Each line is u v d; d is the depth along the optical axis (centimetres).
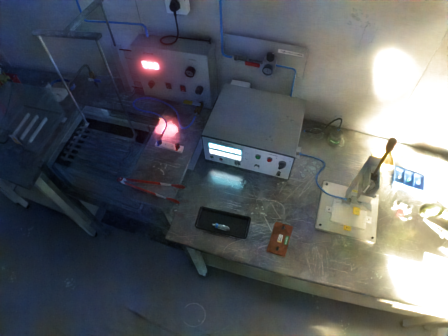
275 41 110.2
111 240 199.7
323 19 95.9
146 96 143.6
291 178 122.7
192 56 113.9
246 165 122.1
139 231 183.7
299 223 112.5
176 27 118.3
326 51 106.3
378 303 152.2
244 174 124.6
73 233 202.8
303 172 123.9
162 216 188.5
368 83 111.3
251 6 100.7
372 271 101.1
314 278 101.4
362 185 95.7
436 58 91.0
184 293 180.2
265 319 170.1
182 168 121.3
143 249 195.9
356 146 129.7
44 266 190.0
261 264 105.1
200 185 122.7
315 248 107.1
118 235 201.5
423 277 97.9
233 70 129.4
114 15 120.9
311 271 102.8
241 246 108.9
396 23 87.0
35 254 194.6
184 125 132.9
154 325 170.2
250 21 106.2
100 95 146.0
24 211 212.9
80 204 162.3
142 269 188.8
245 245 109.0
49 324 169.3
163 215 188.9
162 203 113.6
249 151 113.3
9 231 204.1
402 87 106.6
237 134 114.0
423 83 101.2
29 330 166.7
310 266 103.7
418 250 103.5
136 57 123.0
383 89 110.9
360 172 101.3
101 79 152.5
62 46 146.9
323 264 103.8
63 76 164.2
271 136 113.0
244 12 103.6
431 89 101.8
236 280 183.4
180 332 167.8
